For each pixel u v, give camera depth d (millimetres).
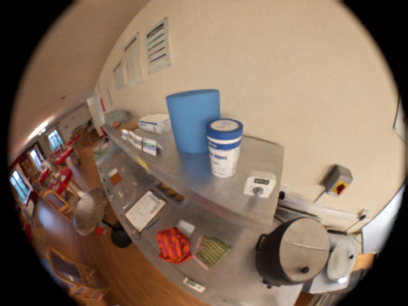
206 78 465
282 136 414
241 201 237
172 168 346
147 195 799
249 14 196
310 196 440
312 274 107
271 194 239
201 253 455
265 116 417
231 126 243
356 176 210
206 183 291
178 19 314
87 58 542
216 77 438
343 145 239
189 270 377
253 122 462
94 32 246
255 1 139
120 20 307
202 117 332
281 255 226
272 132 433
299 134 362
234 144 238
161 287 604
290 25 152
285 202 553
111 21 256
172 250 450
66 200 934
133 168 1074
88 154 3280
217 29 295
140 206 712
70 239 605
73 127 4697
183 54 441
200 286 289
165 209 707
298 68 241
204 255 441
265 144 414
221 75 422
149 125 567
